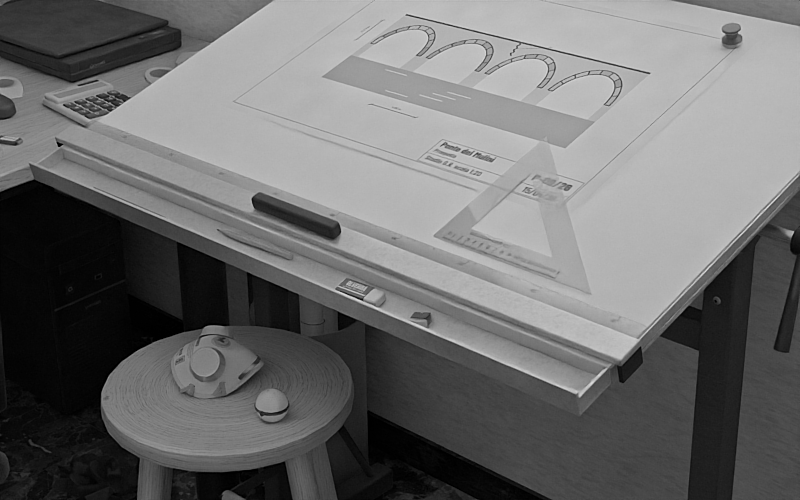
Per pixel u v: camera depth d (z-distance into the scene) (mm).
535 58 2001
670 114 1823
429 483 2789
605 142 1806
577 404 1468
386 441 2872
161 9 2974
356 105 2008
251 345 1984
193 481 2826
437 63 2049
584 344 1509
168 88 2166
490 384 2632
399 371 2798
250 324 2695
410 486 2783
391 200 1811
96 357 3057
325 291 1691
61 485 2826
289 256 1786
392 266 1686
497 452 2674
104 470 2821
